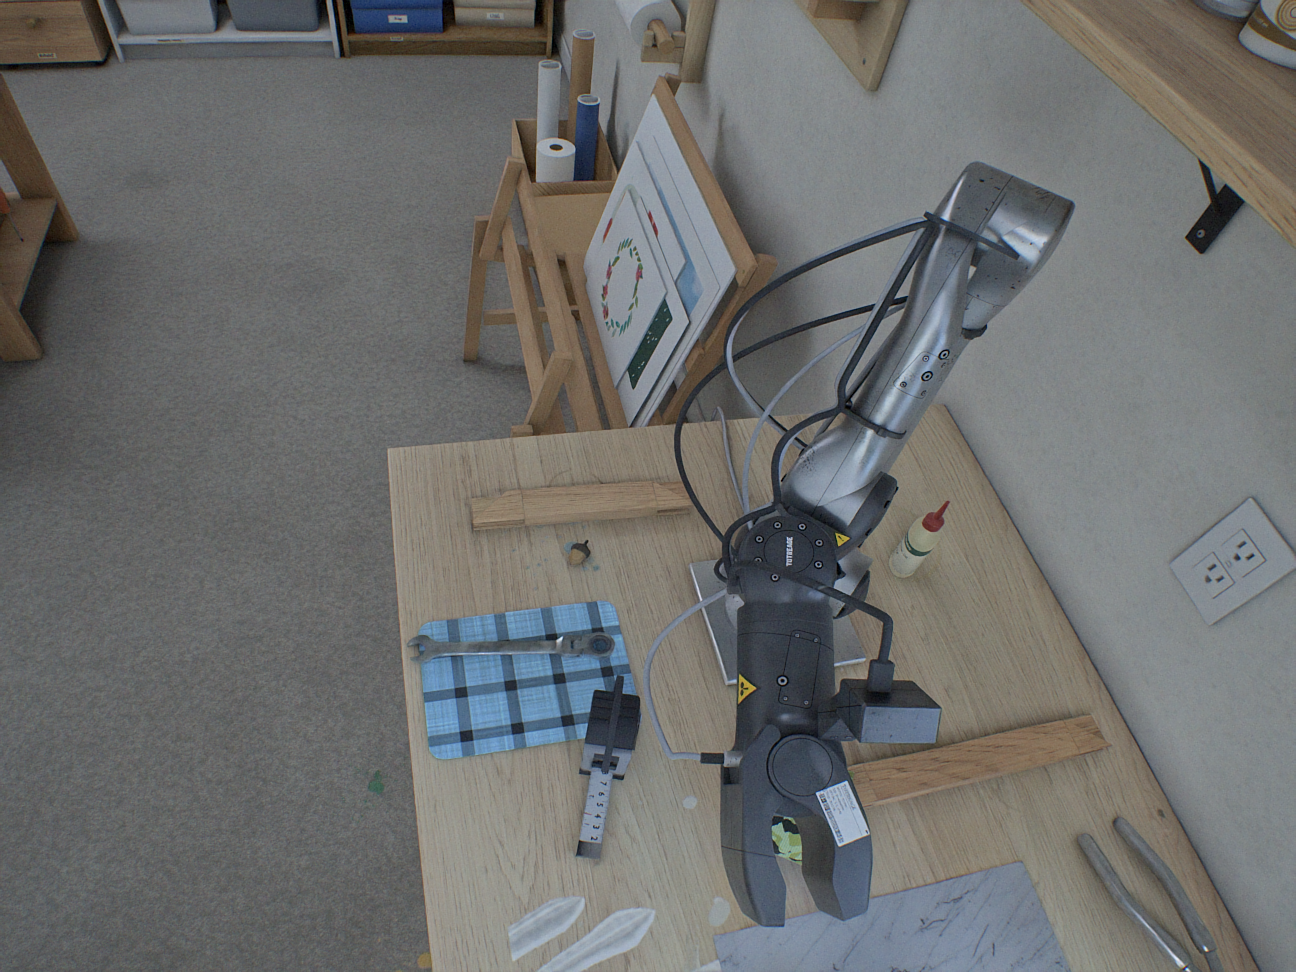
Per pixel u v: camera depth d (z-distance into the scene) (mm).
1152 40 512
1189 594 738
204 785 1503
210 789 1501
